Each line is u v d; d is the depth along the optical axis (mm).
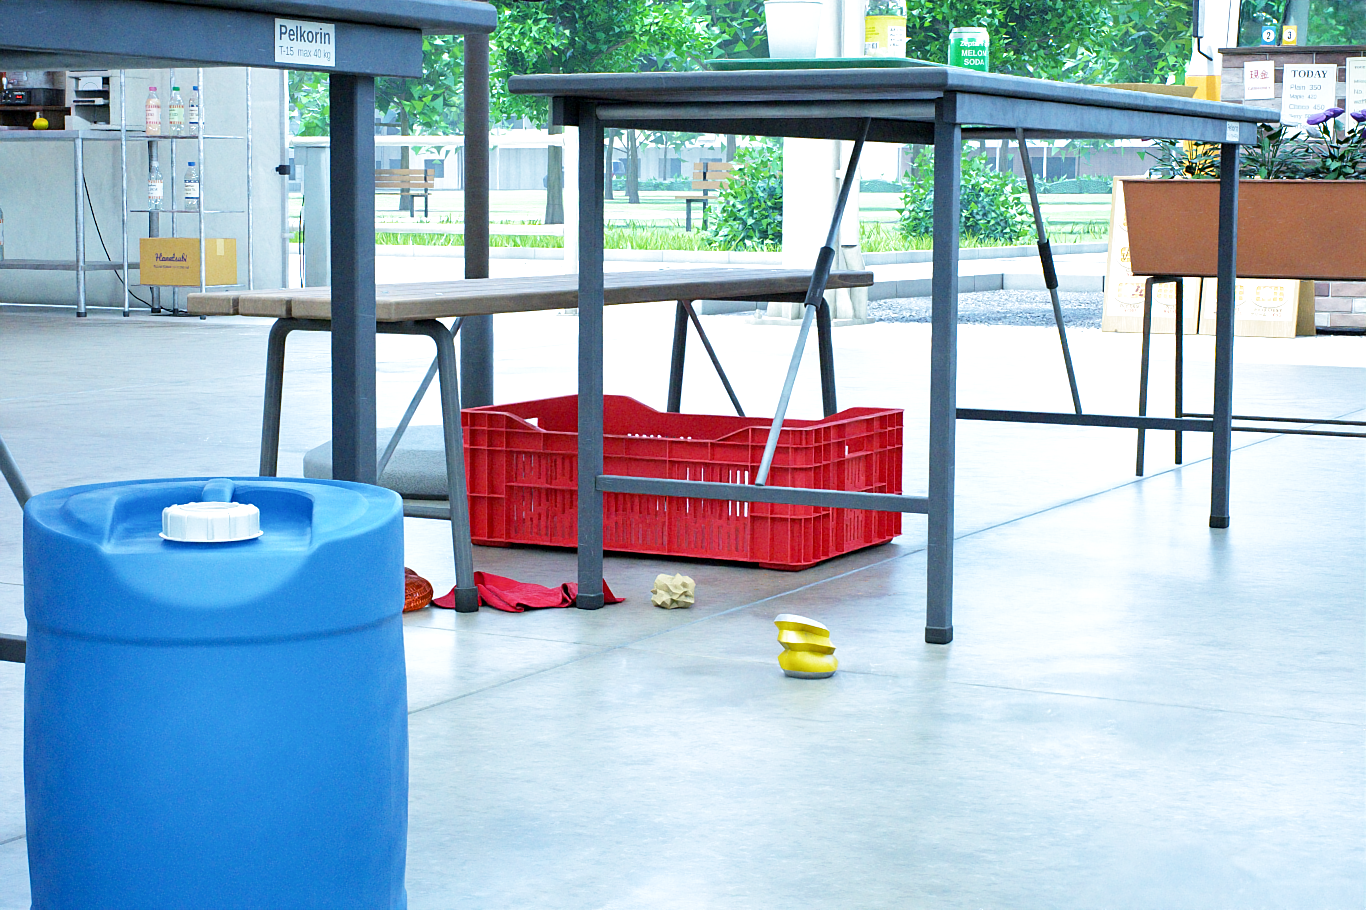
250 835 1610
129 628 1597
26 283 11756
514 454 3853
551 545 3853
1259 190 4718
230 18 1693
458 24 1908
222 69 11105
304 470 4704
